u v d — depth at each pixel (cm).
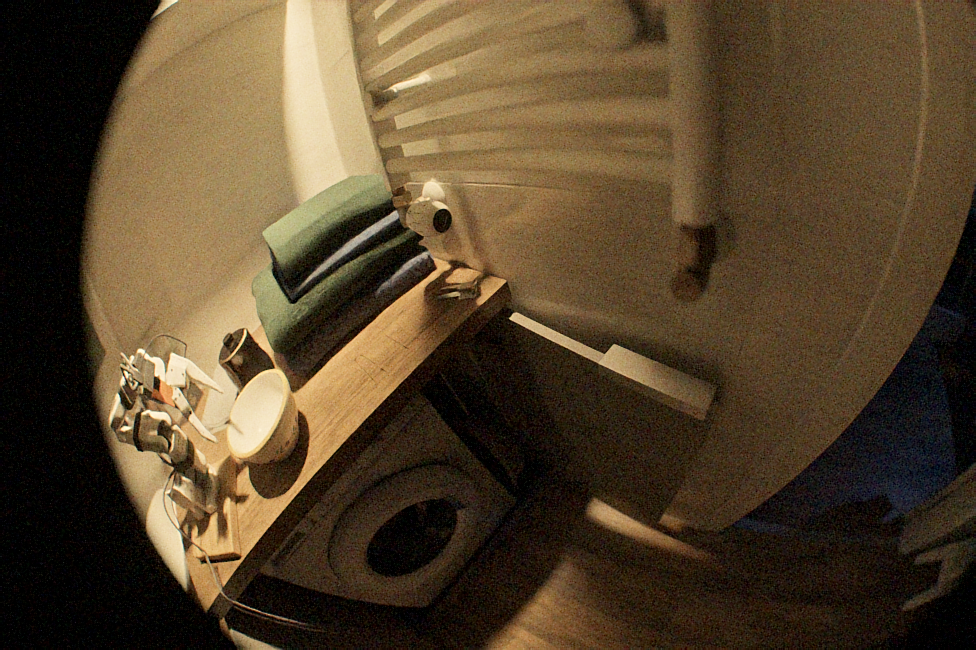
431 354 40.5
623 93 26.0
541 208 39.5
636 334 43.4
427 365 40.1
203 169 29.7
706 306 34.7
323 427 30.2
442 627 53.7
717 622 49.1
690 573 67.7
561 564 77.5
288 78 42.1
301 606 19.7
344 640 19.9
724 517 65.1
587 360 44.7
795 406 34.7
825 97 16.4
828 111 16.9
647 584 67.6
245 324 47.0
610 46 15.6
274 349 31.8
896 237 17.6
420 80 34.8
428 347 41.2
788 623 37.8
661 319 39.5
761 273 28.6
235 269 43.3
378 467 46.0
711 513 69.0
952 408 64.4
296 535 27.8
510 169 28.2
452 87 25.3
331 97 51.9
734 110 21.7
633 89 25.3
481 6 19.6
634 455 54.4
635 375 40.5
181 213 26.5
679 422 39.5
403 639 36.6
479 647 48.7
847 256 22.1
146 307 18.0
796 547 62.0
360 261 43.5
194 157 26.3
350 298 44.0
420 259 53.6
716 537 76.2
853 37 11.7
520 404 77.4
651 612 58.5
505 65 21.8
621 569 73.8
